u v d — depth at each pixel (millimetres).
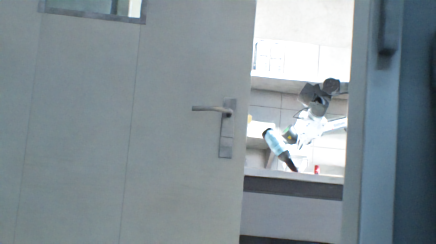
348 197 2325
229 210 3367
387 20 2251
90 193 3330
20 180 3315
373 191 2216
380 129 2246
